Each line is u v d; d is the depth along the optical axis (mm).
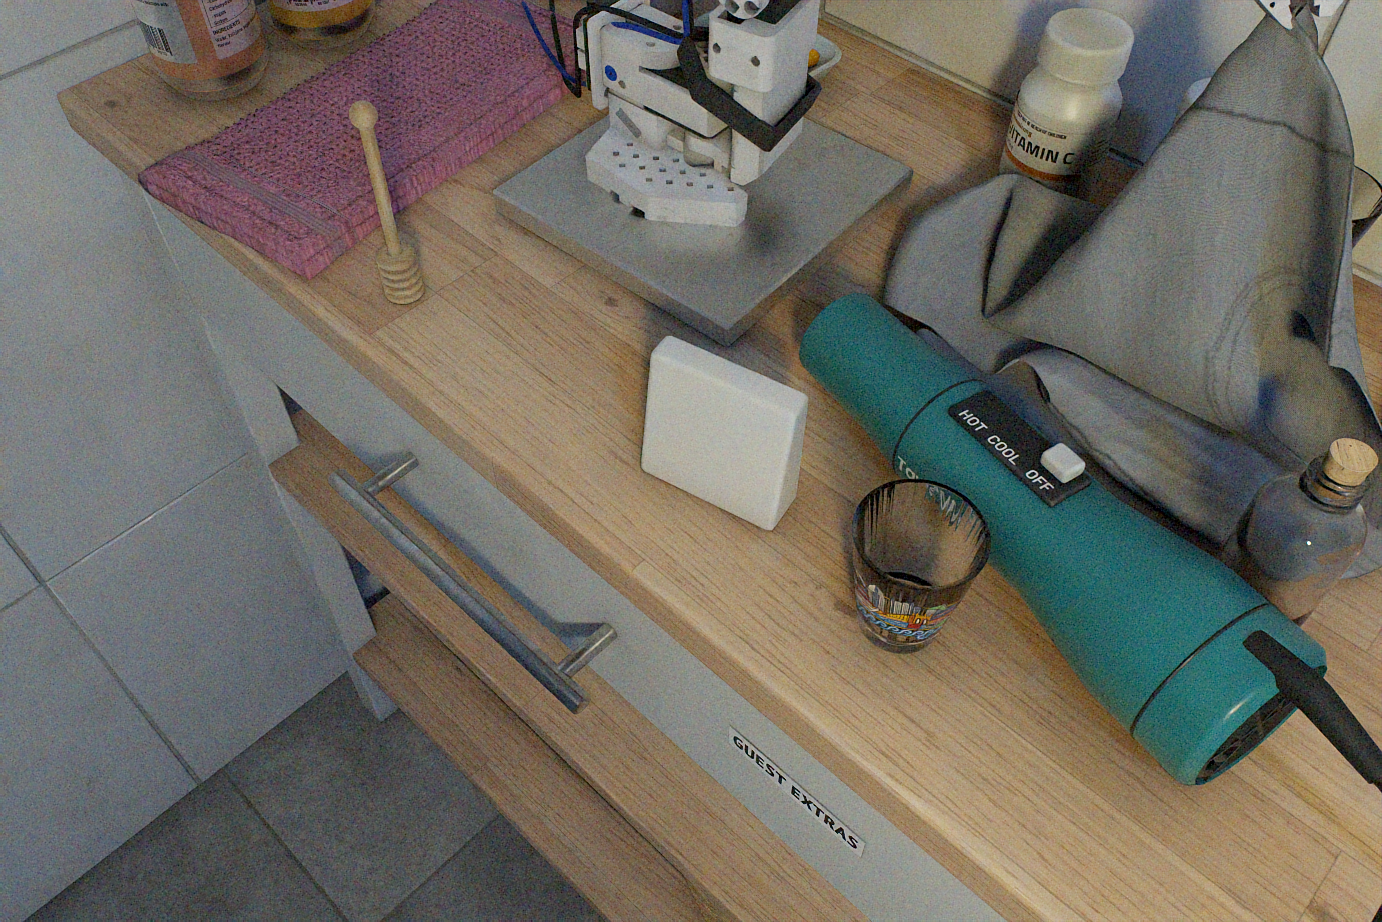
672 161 611
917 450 471
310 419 980
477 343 567
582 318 579
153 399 930
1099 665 408
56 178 772
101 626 1023
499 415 537
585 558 510
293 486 934
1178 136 450
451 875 1198
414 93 685
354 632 1170
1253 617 389
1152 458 503
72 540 947
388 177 628
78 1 721
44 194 772
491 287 593
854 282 596
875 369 494
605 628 571
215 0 650
